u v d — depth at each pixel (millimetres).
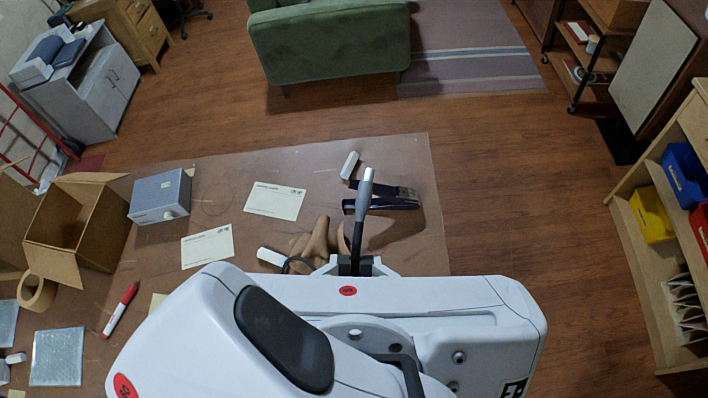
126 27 2173
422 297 186
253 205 766
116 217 730
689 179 1111
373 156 793
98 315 669
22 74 1641
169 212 736
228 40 2630
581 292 1350
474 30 2306
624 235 1401
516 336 139
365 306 178
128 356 83
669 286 1181
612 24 1328
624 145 1675
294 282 198
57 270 633
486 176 1708
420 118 1948
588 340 1243
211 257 713
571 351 1235
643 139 1411
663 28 1090
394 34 1727
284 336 87
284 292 188
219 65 2466
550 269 1426
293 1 1697
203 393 76
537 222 1547
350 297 186
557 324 1302
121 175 752
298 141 1972
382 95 2074
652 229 1242
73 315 674
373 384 90
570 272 1403
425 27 2376
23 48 1793
